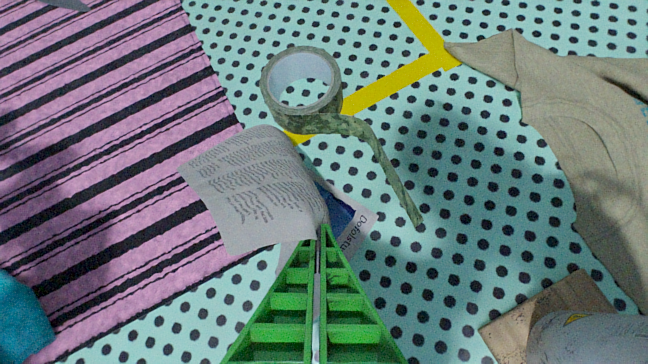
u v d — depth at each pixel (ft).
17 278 1.304
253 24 1.616
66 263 1.303
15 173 1.464
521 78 1.334
